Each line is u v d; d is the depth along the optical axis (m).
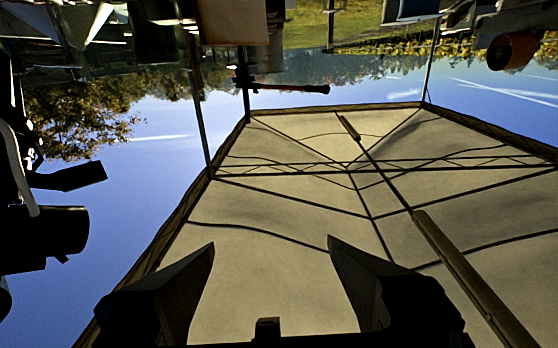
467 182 2.867
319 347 0.108
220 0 0.301
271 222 2.306
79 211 0.314
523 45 1.488
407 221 2.742
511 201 2.414
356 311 0.149
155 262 1.636
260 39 0.353
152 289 0.121
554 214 2.098
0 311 0.263
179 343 0.140
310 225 2.506
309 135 4.910
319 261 2.039
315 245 2.205
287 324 1.465
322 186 3.367
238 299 1.534
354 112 5.351
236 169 3.184
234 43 0.327
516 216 2.228
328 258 2.111
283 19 0.470
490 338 1.595
